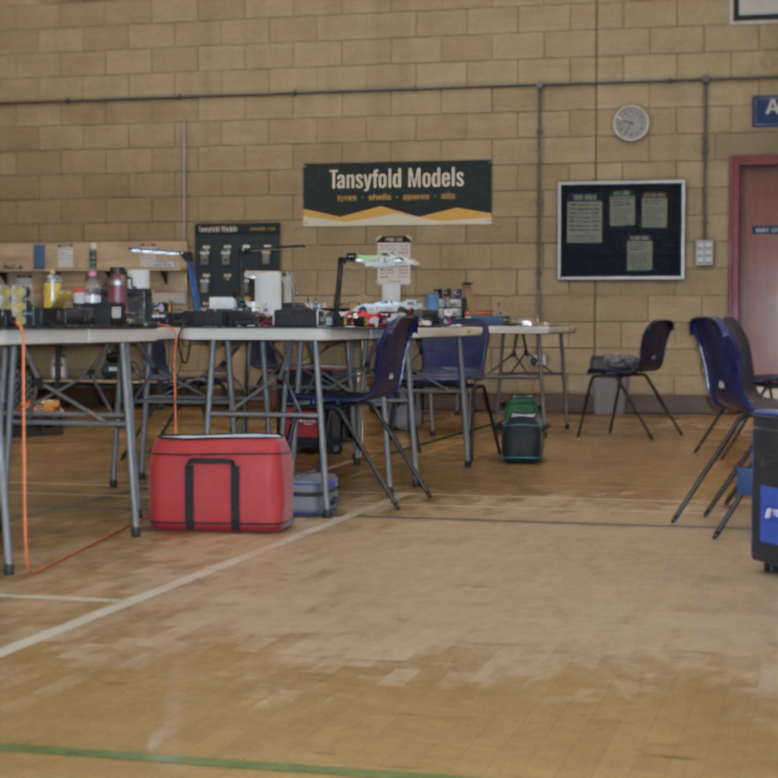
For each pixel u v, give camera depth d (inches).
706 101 557.25
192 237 605.62
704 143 558.01
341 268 331.75
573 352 572.41
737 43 554.85
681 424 505.61
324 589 190.70
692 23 558.30
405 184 584.71
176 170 606.20
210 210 603.49
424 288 584.71
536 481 321.89
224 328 258.64
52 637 161.11
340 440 387.69
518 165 574.77
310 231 594.35
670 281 563.29
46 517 260.45
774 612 175.97
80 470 343.53
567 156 570.45
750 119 554.73
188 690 138.05
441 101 580.86
